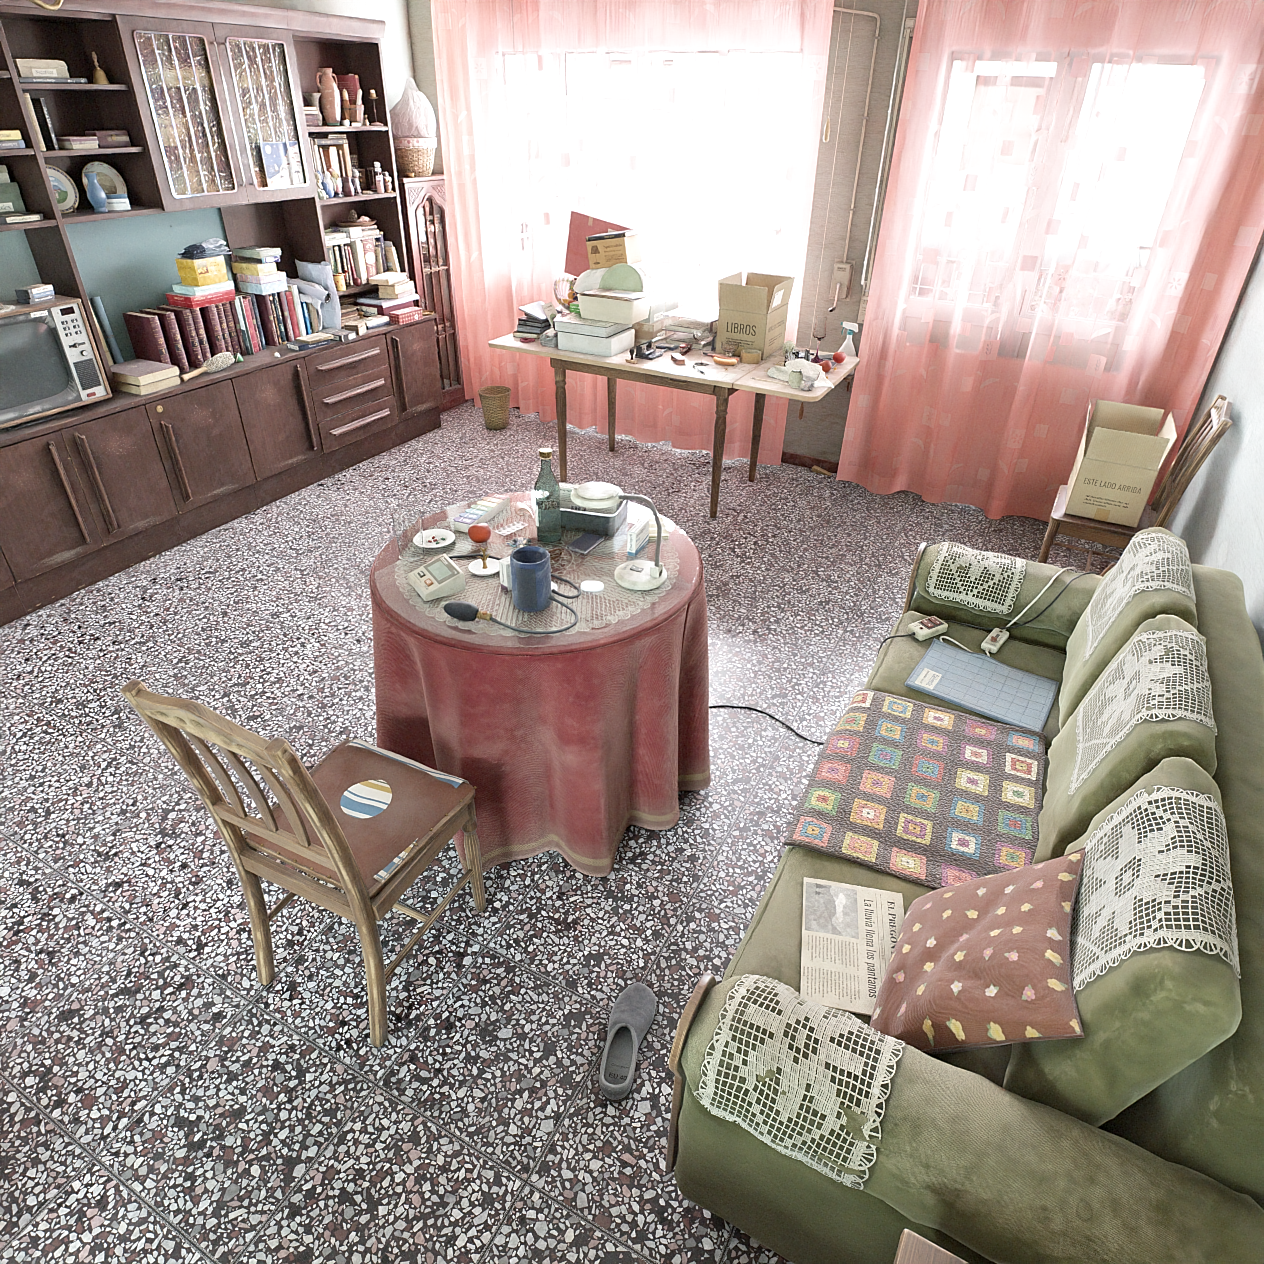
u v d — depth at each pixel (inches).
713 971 78.07
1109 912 47.08
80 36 124.88
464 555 86.34
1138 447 116.86
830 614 133.89
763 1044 47.19
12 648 120.90
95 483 131.20
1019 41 127.47
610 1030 70.60
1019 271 149.95
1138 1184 40.64
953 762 78.49
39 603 130.07
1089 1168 41.42
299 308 166.84
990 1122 43.36
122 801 95.05
